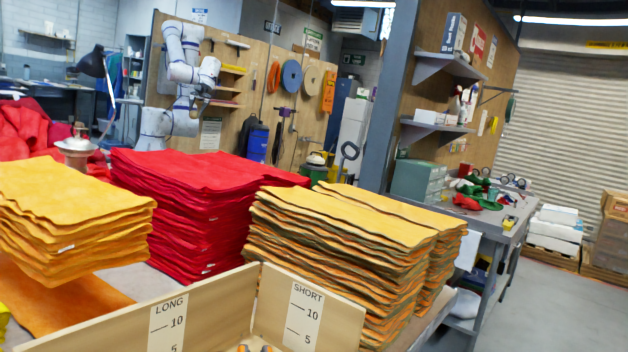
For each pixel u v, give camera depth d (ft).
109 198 2.651
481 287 9.169
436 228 3.167
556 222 15.829
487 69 13.403
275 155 17.337
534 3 20.636
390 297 2.682
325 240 2.901
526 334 9.728
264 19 20.748
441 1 8.585
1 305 2.066
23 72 20.721
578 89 19.956
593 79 19.617
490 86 13.268
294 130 18.913
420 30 8.030
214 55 14.354
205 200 3.163
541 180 21.150
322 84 20.348
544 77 20.792
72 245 2.275
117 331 1.832
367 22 23.790
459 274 10.238
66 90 23.461
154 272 3.408
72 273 2.353
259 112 17.006
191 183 3.242
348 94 25.533
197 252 3.233
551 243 15.558
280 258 3.183
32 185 2.672
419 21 7.884
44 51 21.969
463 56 8.334
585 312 11.569
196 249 3.235
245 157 16.403
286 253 3.144
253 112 16.706
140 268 3.431
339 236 2.848
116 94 19.663
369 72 26.275
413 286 2.994
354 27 23.654
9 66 20.828
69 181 2.837
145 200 2.668
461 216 7.661
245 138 16.131
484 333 9.475
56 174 2.952
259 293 2.661
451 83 10.520
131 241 2.633
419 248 2.823
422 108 9.203
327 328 2.386
